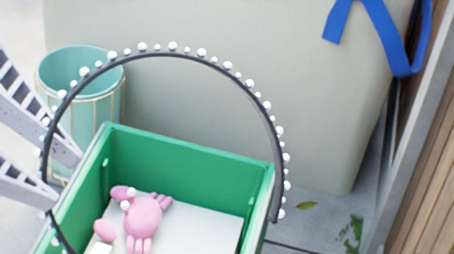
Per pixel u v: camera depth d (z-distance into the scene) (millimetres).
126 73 1909
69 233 1546
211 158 1693
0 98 400
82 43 1895
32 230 1839
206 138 1996
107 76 1895
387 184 1696
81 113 1743
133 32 1824
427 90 1442
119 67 1823
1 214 1865
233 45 1771
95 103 1723
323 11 1680
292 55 1761
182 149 1697
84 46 1857
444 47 1374
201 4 1726
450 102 1329
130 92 1954
